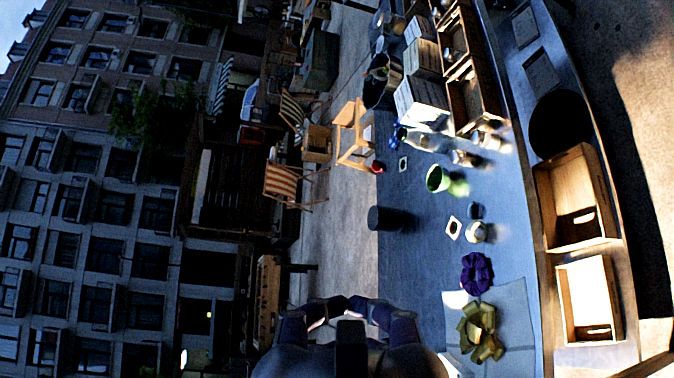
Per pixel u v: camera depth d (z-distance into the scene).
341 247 4.318
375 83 1.334
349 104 2.398
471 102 0.875
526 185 0.683
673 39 0.936
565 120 1.203
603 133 1.253
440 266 0.933
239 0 8.623
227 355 6.401
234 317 6.916
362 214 3.813
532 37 1.388
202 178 7.471
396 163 1.281
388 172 1.337
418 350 0.160
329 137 5.500
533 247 0.634
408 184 1.175
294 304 6.399
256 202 7.876
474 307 0.737
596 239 0.933
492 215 0.765
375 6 4.253
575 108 1.158
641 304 0.994
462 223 0.869
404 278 1.110
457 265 0.862
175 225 5.911
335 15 6.398
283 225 6.644
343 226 4.352
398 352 0.161
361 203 3.883
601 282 0.970
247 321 6.675
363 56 4.465
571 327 1.025
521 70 1.464
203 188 7.407
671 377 0.820
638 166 1.084
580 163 1.120
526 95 1.427
